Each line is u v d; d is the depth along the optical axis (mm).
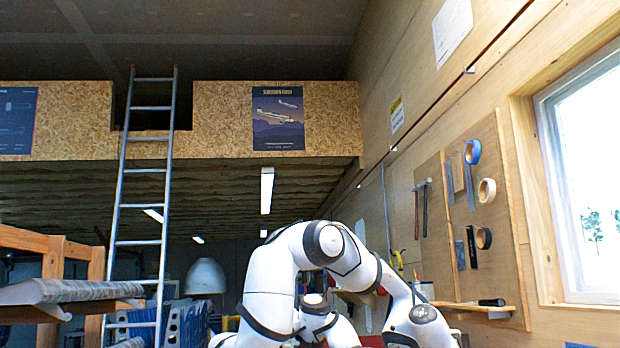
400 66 3063
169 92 5475
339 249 1025
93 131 3975
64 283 1623
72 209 6196
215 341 1670
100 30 4119
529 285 1638
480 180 1819
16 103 3960
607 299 1392
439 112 2424
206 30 4205
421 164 2655
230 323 10402
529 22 1606
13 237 1985
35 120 3945
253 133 4117
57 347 2232
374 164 3798
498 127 1799
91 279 2898
